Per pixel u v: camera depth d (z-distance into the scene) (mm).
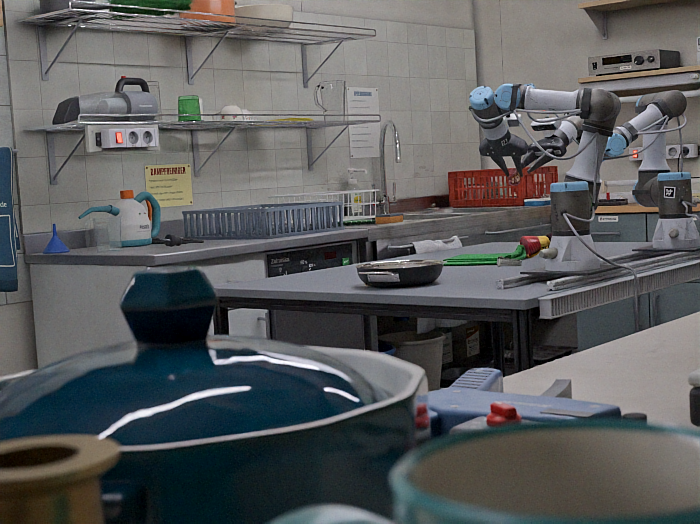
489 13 5352
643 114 3069
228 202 4135
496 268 3036
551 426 226
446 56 5204
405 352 4238
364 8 4765
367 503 432
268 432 403
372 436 433
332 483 415
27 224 3472
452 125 5247
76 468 256
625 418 717
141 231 3536
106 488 381
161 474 389
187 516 393
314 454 408
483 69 5405
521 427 226
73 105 3364
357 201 4587
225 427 422
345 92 4645
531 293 2427
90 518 265
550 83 5179
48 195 3531
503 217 4454
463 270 3034
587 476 224
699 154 4743
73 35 3598
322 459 411
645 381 999
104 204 3699
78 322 3333
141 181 3818
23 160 3459
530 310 2364
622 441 222
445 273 2980
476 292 2504
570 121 3109
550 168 5033
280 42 4327
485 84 5406
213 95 4072
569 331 5246
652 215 4549
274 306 2822
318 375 471
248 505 401
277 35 4153
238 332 3356
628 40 4912
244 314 3375
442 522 175
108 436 417
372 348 3853
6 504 255
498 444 223
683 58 4760
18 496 253
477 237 4322
